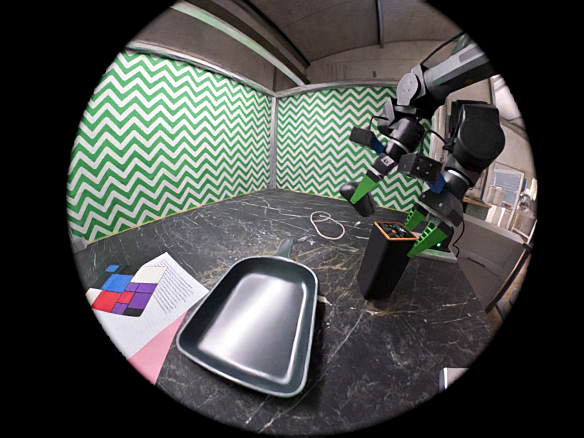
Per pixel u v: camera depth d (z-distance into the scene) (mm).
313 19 1018
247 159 862
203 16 183
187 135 504
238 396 70
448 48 828
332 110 776
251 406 62
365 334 158
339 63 1738
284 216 594
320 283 267
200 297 197
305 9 858
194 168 578
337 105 751
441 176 155
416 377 76
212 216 540
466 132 93
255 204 720
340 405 67
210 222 487
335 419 51
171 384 53
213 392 66
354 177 826
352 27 1106
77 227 145
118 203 292
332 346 145
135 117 286
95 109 140
